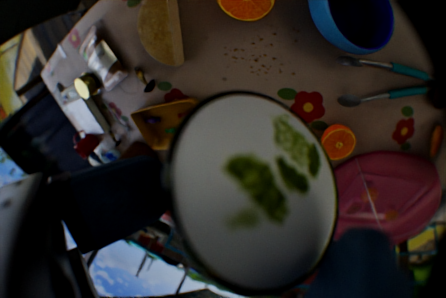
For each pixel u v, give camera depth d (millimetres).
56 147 1896
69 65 336
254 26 150
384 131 128
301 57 151
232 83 240
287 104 220
